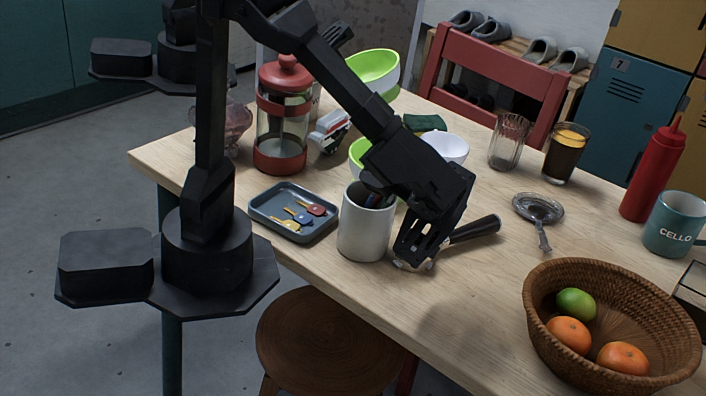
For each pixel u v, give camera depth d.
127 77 1.426
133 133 2.639
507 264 1.112
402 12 1.979
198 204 0.870
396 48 2.042
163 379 1.569
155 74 1.455
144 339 1.828
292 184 1.177
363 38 2.018
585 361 0.859
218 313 0.921
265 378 1.253
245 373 1.779
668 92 2.259
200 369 1.771
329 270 1.037
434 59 1.765
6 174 2.324
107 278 0.911
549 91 1.587
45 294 1.914
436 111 1.528
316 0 1.944
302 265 1.040
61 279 0.901
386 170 0.757
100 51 1.403
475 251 1.128
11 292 1.905
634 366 0.894
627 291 1.025
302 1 0.769
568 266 1.030
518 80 1.635
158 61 1.438
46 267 1.998
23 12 2.278
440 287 1.042
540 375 0.927
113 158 2.485
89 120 2.669
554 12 2.742
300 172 1.247
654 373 0.942
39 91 2.445
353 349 1.302
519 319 1.010
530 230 1.200
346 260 1.062
